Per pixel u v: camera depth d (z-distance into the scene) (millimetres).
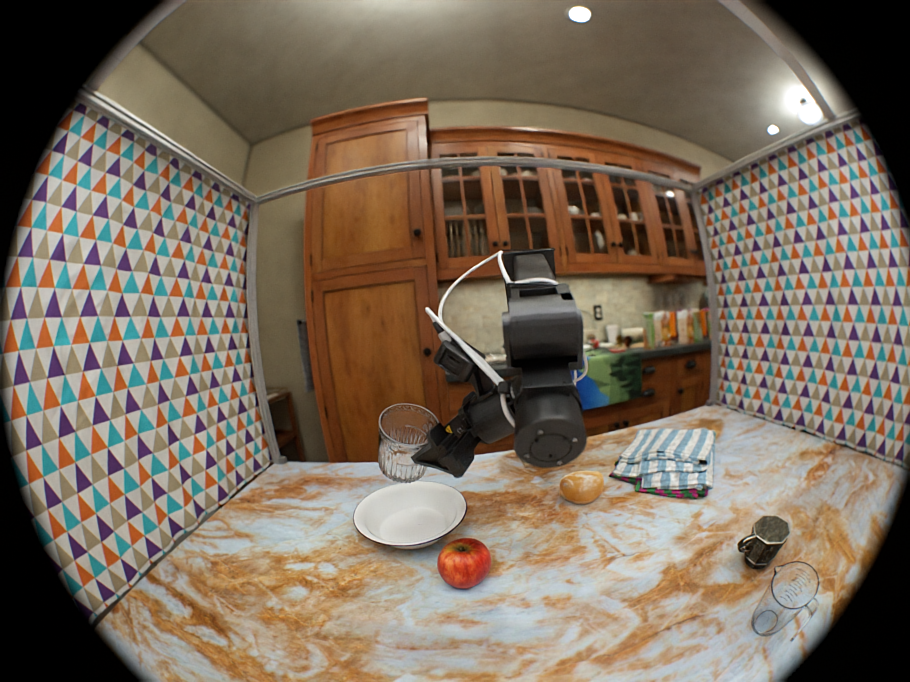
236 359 562
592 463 556
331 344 1253
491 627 207
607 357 1289
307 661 134
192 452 369
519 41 1081
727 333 649
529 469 579
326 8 597
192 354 410
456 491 453
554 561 301
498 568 305
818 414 294
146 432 262
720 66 675
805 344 349
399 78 1411
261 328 1815
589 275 1900
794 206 295
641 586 213
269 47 731
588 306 1916
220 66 661
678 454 397
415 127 1179
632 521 341
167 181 278
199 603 149
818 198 203
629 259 1580
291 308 1820
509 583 275
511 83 1545
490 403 304
